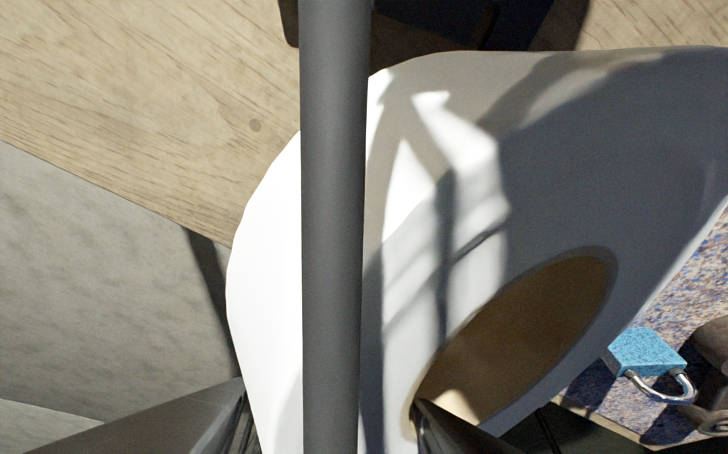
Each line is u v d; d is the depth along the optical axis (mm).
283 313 61
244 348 80
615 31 155
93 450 53
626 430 383
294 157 77
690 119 63
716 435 320
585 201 65
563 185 58
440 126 53
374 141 60
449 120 53
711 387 295
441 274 58
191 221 235
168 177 214
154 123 193
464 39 151
